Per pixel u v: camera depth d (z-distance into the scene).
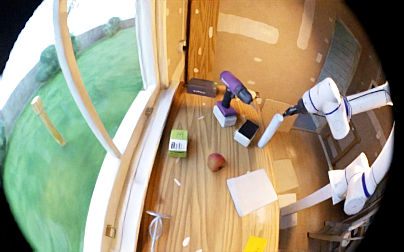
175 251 0.312
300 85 1.196
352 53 0.543
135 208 0.341
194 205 0.424
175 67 0.836
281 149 1.538
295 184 1.216
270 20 0.754
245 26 0.873
